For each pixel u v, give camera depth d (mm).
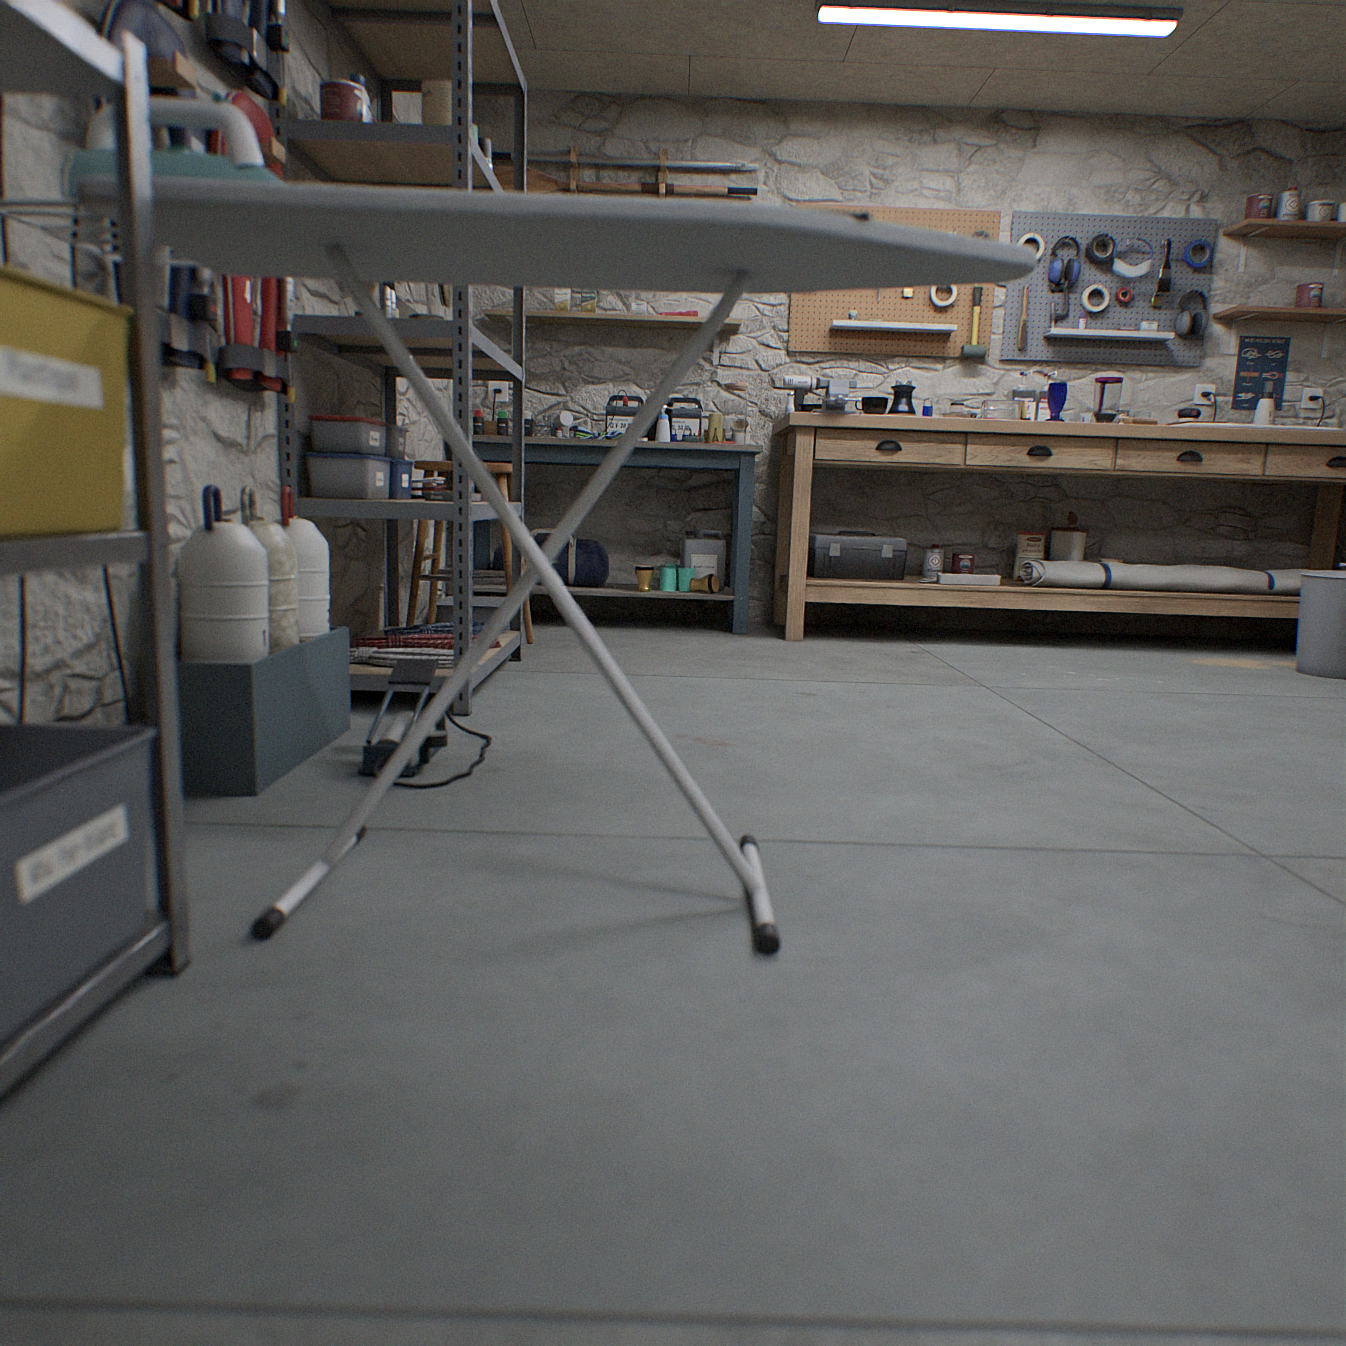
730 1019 1098
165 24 1694
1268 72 3926
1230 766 2295
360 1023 1063
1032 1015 1130
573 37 3836
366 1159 848
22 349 854
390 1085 955
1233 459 4016
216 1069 971
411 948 1241
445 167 2577
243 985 1135
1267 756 2405
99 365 968
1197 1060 1049
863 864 1586
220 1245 747
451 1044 1029
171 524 1912
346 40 2779
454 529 2451
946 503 4655
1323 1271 760
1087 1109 956
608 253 1252
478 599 4156
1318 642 3649
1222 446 4007
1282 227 4305
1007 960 1266
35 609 1511
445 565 4231
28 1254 732
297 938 1257
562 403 4565
